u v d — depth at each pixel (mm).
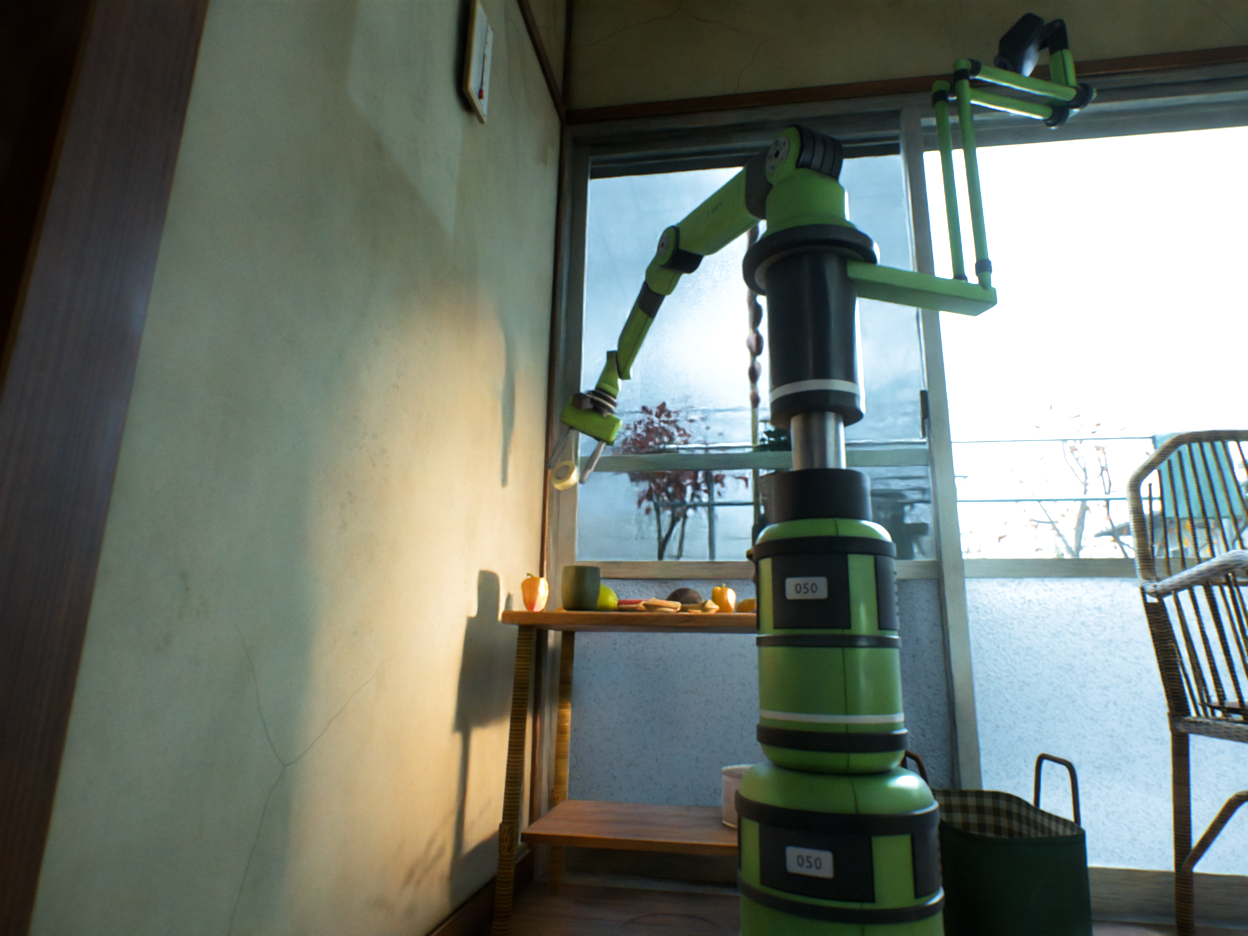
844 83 1917
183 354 638
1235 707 1195
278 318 771
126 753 568
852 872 697
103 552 553
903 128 1873
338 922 851
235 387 703
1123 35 1825
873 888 694
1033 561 1569
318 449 839
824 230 885
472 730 1278
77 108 524
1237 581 1411
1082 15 1856
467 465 1288
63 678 503
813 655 779
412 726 1053
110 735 554
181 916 618
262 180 749
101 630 549
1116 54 1815
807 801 726
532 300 1707
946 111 1084
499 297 1477
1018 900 1055
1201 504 1475
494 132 1466
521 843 1528
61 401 507
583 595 1329
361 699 917
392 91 1036
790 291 910
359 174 942
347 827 876
